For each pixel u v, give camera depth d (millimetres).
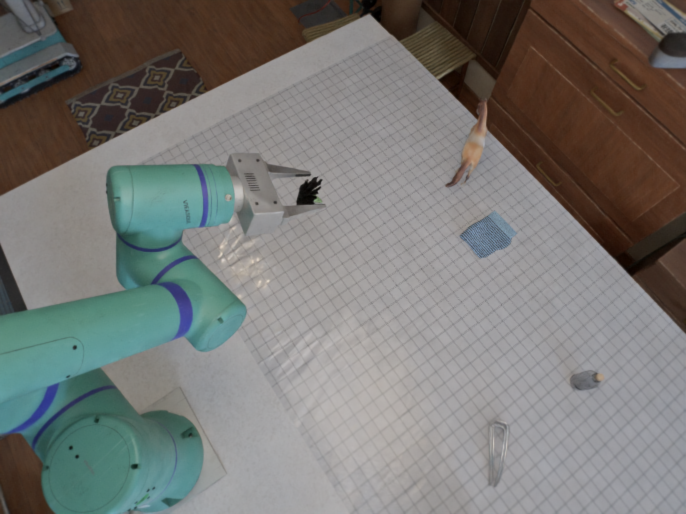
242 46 2576
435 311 1080
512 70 1659
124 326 529
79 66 2455
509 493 926
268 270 1113
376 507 912
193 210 650
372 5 2521
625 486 934
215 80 2471
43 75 2367
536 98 1625
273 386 1004
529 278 1118
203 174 660
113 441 686
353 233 1157
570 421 985
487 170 1242
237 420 974
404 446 959
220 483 925
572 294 1103
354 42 1426
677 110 1207
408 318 1071
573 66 1423
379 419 980
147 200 609
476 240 1147
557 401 1001
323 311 1074
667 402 1004
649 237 1875
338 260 1127
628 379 1023
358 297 1090
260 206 699
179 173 643
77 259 1115
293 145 1262
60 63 2385
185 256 699
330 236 1153
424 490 926
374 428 973
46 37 2303
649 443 968
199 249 1132
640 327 1073
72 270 1104
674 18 1239
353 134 1281
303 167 1234
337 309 1077
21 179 2200
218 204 668
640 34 1225
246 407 986
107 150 1246
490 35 2052
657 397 1008
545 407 996
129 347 541
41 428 699
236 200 704
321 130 1285
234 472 934
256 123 1290
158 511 894
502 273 1122
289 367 1021
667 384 1020
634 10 1252
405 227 1167
